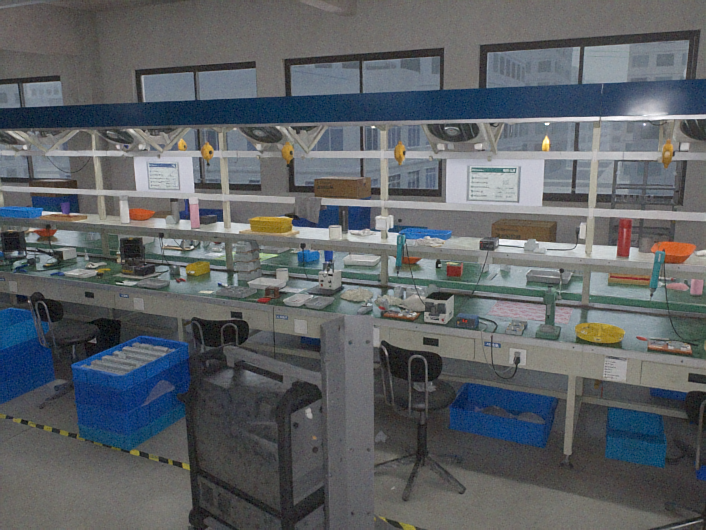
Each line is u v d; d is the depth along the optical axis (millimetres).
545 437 3572
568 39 6592
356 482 2444
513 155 3721
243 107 3759
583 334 3109
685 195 6344
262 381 2599
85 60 9130
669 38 6240
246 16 8109
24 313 4619
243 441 2470
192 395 2656
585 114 2951
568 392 3269
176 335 4804
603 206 6700
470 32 6937
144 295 4312
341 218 4435
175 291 4227
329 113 3522
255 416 2418
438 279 4456
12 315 4681
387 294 4072
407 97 3308
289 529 2370
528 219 7069
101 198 5273
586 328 3240
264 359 2535
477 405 4087
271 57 8070
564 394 3886
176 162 4830
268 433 2368
